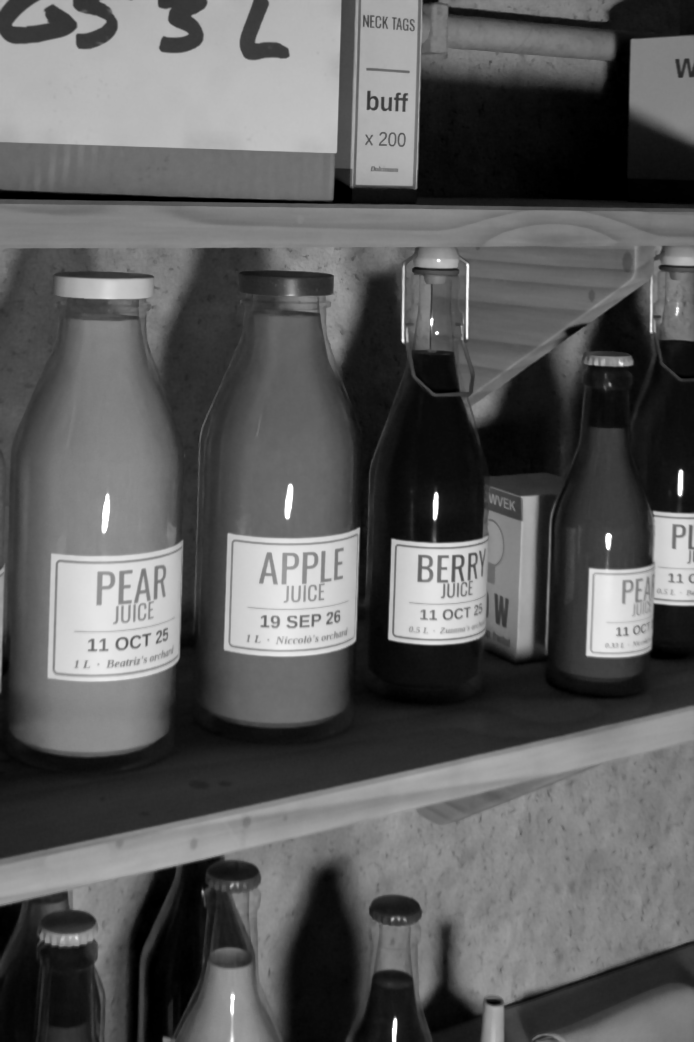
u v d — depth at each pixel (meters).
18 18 0.698
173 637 0.811
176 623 0.815
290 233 0.762
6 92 0.695
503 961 1.150
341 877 1.073
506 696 0.921
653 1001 1.129
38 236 0.693
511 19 1.152
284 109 0.763
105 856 0.709
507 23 1.120
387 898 0.890
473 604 0.911
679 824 1.246
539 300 1.019
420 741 0.844
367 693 0.921
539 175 1.166
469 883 1.132
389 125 0.822
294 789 0.773
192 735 0.844
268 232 0.755
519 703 0.909
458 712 0.891
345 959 1.075
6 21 0.695
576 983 1.188
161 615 0.801
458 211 0.816
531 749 0.843
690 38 1.075
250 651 0.834
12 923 0.945
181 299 1.007
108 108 0.718
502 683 0.945
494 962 1.145
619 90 1.208
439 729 0.863
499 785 0.831
